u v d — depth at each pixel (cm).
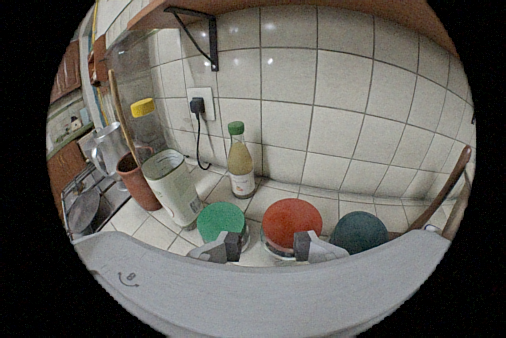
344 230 18.2
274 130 33.8
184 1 14.1
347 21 18.1
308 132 31.3
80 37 54.2
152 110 17.4
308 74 25.6
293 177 38.5
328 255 6.1
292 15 20.9
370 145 27.4
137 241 5.2
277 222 17.2
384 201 30.2
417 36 12.7
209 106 35.6
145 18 14.9
